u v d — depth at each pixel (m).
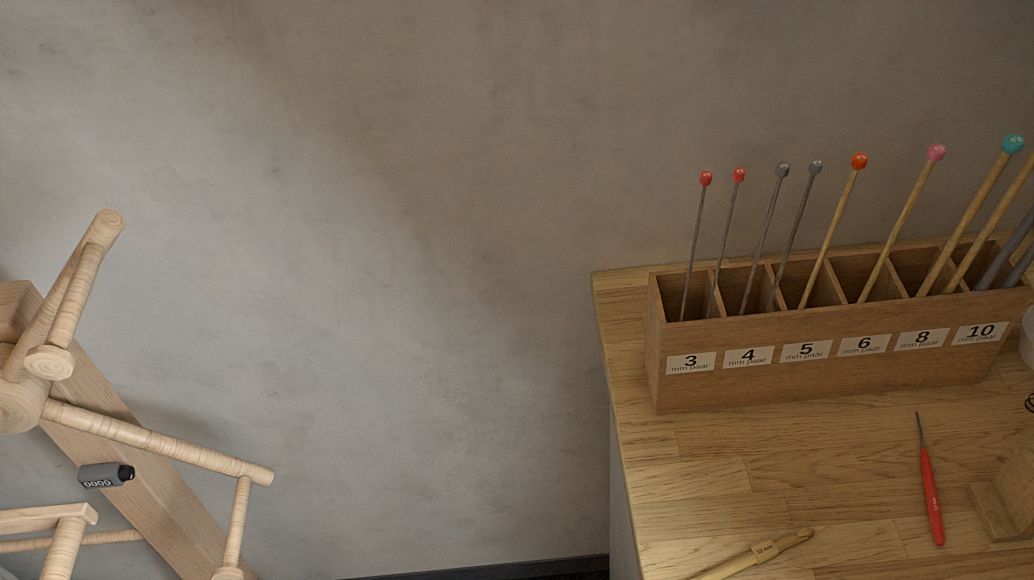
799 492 0.826
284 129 0.863
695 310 0.878
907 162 0.952
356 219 0.962
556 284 1.067
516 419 1.292
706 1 0.786
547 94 0.852
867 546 0.784
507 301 1.085
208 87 0.820
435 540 1.582
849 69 0.853
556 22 0.792
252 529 1.502
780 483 0.834
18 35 0.767
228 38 0.783
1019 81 0.878
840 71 0.854
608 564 1.701
